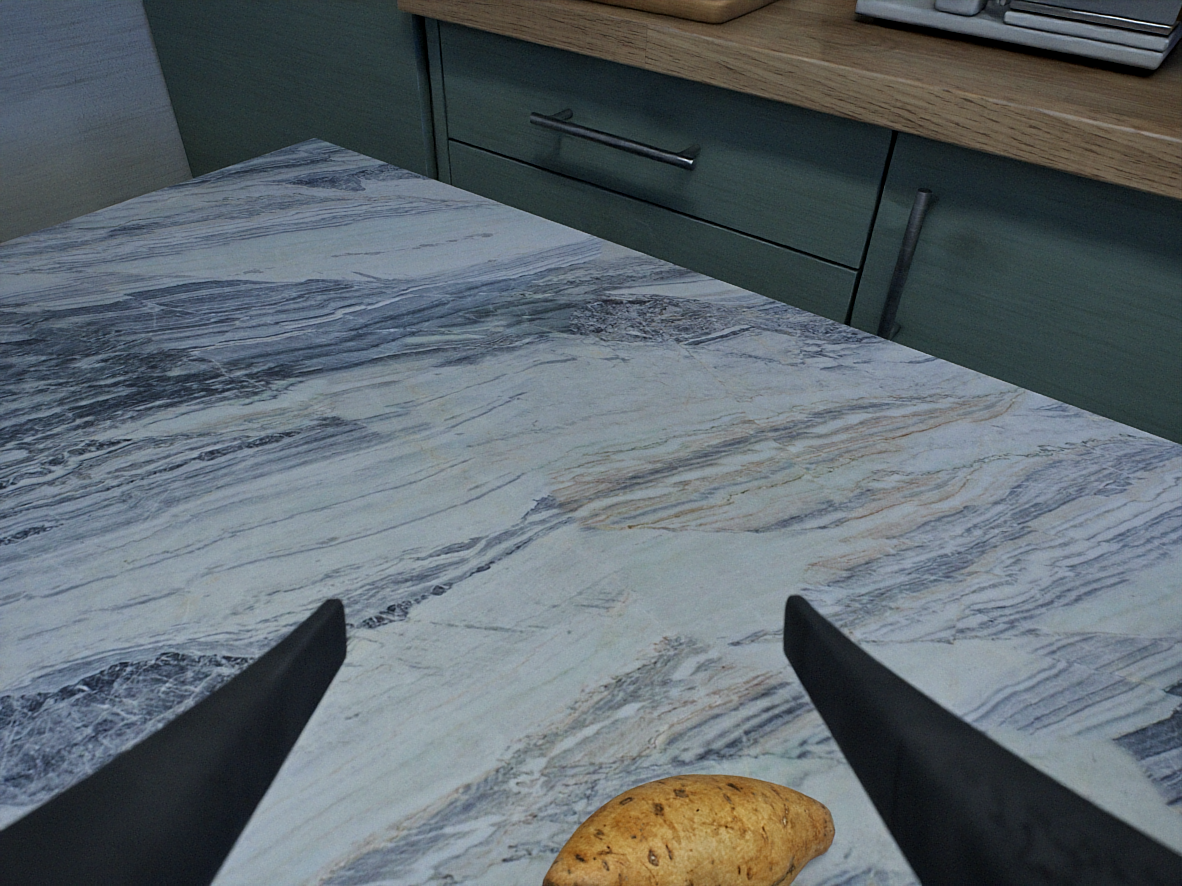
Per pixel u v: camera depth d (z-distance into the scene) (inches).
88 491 18.55
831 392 22.53
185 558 17.15
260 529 17.86
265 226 28.95
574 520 18.42
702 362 23.42
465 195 31.55
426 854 12.75
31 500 18.27
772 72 27.82
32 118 47.91
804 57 27.01
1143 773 14.21
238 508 18.32
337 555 17.37
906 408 22.10
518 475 19.49
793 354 23.91
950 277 29.40
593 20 30.77
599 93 34.08
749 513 18.80
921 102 25.56
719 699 15.05
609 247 28.66
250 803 4.22
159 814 3.42
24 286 25.28
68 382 21.63
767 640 16.10
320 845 12.79
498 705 14.79
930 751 3.93
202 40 48.04
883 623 16.52
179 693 14.73
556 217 38.90
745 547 17.98
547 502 18.83
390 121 42.21
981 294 29.06
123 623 15.84
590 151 35.83
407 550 17.55
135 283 25.64
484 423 20.95
